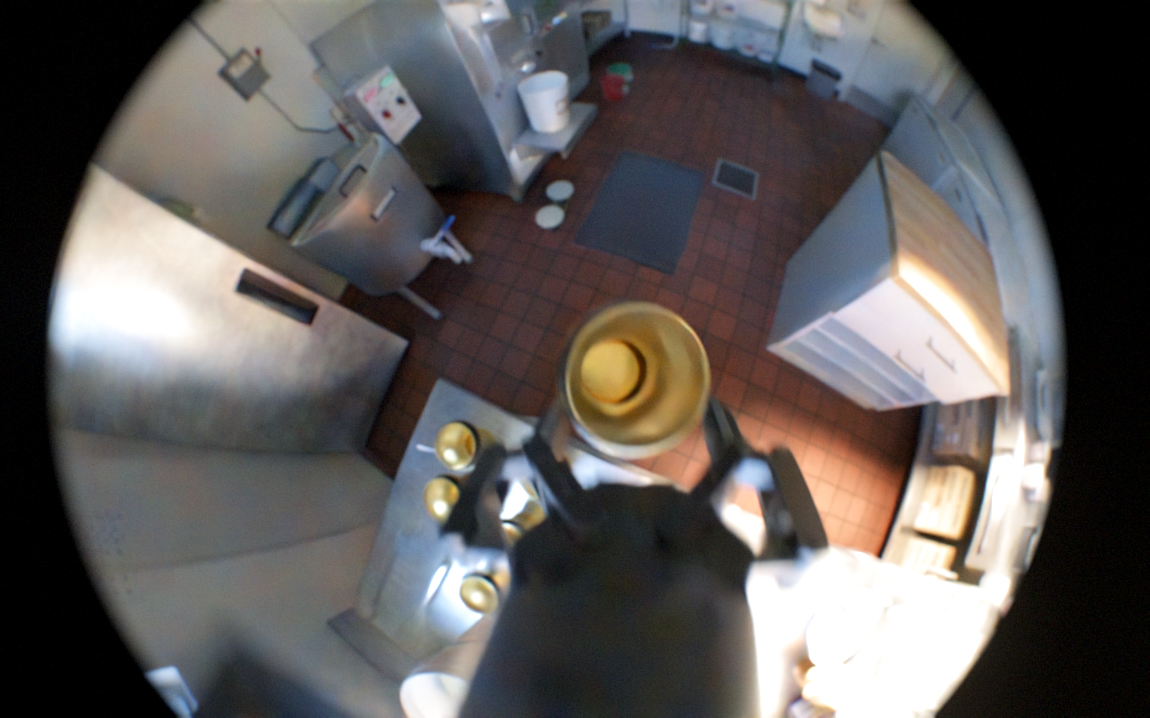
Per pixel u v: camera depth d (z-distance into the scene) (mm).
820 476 1136
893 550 753
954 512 514
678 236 1536
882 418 1096
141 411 343
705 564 72
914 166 890
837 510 1068
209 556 339
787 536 76
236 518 519
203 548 341
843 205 790
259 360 776
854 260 675
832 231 874
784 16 1078
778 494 91
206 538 373
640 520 93
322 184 799
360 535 872
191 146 457
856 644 259
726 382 1341
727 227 1501
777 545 75
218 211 772
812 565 62
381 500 1190
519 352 1563
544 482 108
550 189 1607
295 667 277
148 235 260
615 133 1803
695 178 1600
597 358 251
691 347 170
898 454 1020
